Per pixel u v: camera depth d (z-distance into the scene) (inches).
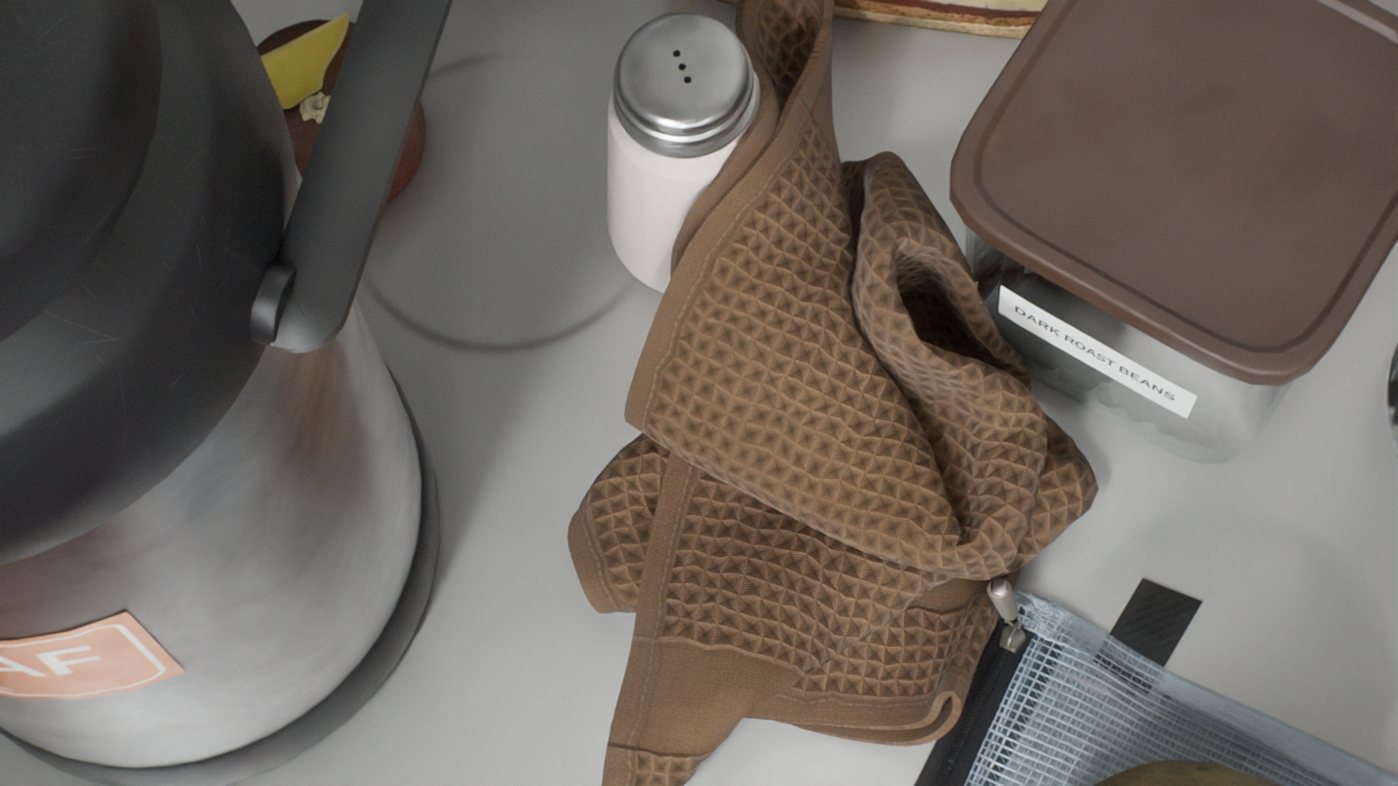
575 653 31.04
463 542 31.55
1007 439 29.77
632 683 29.81
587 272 32.67
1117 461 31.61
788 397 29.65
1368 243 28.02
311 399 24.34
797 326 29.63
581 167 33.15
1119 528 31.33
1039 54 28.92
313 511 25.69
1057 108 28.71
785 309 29.66
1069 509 30.42
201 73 21.39
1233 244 28.11
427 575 30.87
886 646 30.62
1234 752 30.38
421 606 30.94
